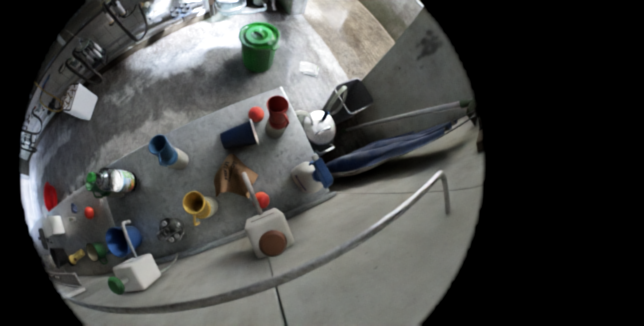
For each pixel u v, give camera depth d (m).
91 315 0.192
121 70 1.791
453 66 0.425
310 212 0.637
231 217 0.742
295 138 0.776
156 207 0.745
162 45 1.819
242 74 1.764
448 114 0.650
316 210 0.625
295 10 1.784
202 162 0.765
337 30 1.850
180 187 0.754
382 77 1.130
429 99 0.777
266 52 1.452
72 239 0.715
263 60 1.562
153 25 1.588
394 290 0.119
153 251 0.723
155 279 0.447
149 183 0.755
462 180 0.179
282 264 0.325
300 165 0.650
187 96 1.740
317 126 1.232
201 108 1.726
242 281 0.312
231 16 1.861
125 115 1.725
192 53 1.798
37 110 1.211
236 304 0.234
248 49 1.436
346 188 0.734
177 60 1.790
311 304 0.174
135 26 1.454
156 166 0.763
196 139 0.775
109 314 0.225
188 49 1.805
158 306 0.143
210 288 0.321
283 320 0.166
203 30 1.836
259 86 1.750
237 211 0.745
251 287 0.146
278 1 1.867
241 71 1.768
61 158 1.676
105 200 0.772
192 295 0.305
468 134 0.293
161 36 1.803
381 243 0.223
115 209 0.741
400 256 0.165
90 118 1.728
